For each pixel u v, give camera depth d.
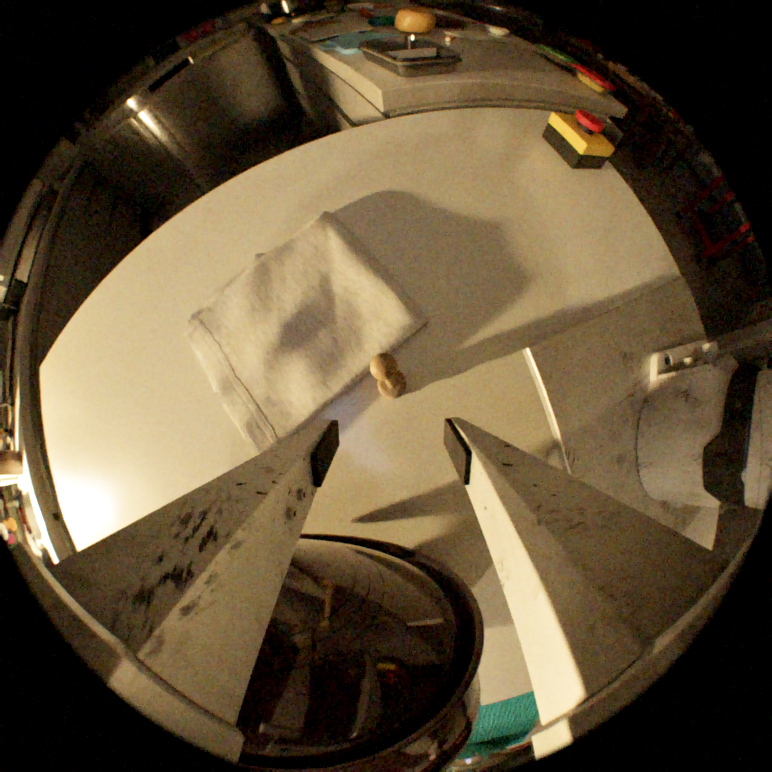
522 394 0.229
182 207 1.053
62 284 0.546
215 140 0.735
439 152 0.253
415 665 0.071
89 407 0.265
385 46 0.260
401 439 0.234
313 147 0.265
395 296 0.227
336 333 0.233
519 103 0.338
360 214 0.252
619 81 0.456
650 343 0.209
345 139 0.263
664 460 0.166
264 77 0.689
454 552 0.223
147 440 0.252
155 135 0.492
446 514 0.226
